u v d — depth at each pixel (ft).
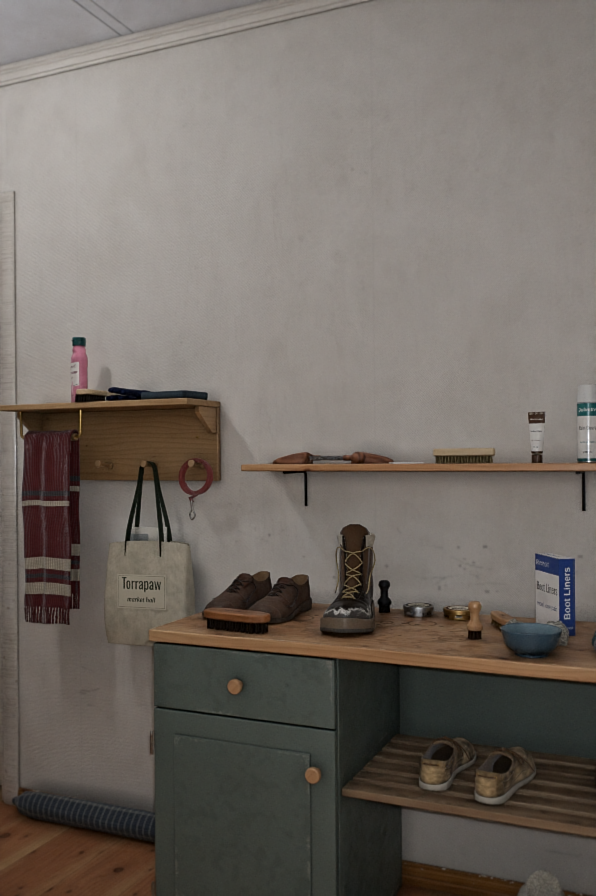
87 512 9.010
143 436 8.656
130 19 8.372
